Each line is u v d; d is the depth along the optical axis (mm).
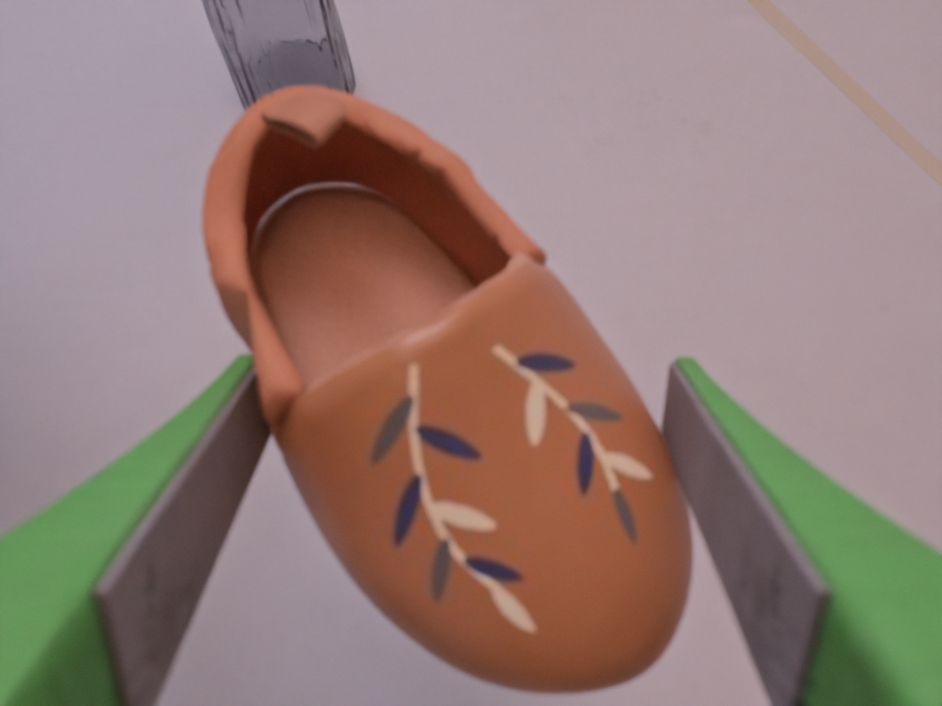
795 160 524
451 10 570
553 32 563
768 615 93
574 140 530
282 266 165
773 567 92
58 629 73
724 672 412
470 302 117
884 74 548
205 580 108
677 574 128
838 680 78
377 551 123
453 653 126
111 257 500
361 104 137
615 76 549
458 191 136
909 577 81
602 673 123
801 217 508
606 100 542
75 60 556
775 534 92
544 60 554
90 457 454
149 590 89
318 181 169
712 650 416
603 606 121
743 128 533
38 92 546
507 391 119
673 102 541
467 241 158
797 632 85
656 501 129
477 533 118
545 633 120
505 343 118
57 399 467
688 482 127
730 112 538
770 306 486
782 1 572
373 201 170
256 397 134
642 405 138
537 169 522
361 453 118
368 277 168
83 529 86
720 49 557
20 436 459
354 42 560
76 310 487
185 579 101
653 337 479
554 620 120
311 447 122
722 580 110
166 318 485
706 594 426
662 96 543
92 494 93
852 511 92
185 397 467
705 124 534
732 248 500
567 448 122
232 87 547
